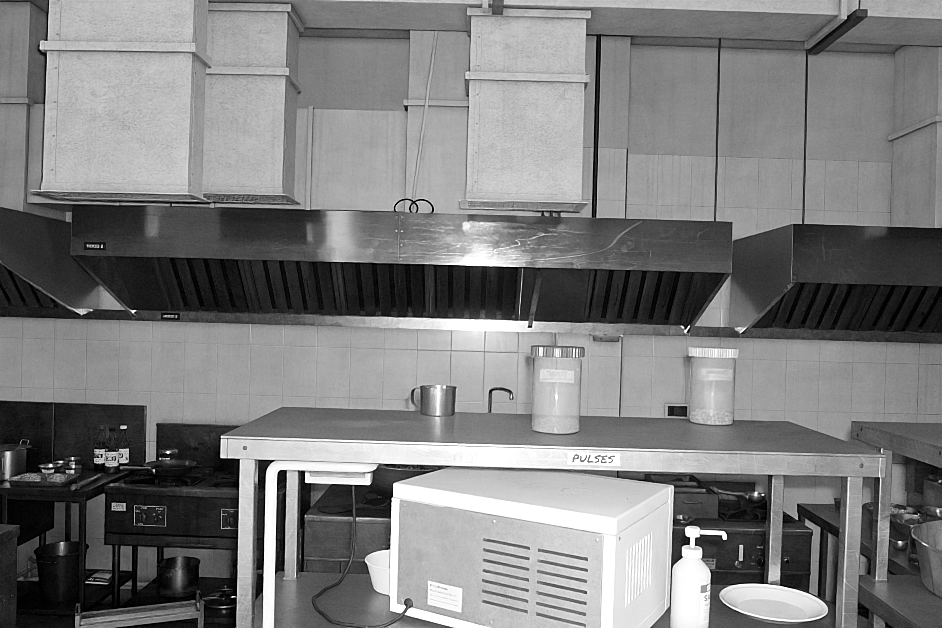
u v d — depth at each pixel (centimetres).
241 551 141.3
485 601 146.6
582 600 135.9
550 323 453.9
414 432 149.0
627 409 474.2
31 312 457.4
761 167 472.3
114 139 278.1
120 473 436.2
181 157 277.9
